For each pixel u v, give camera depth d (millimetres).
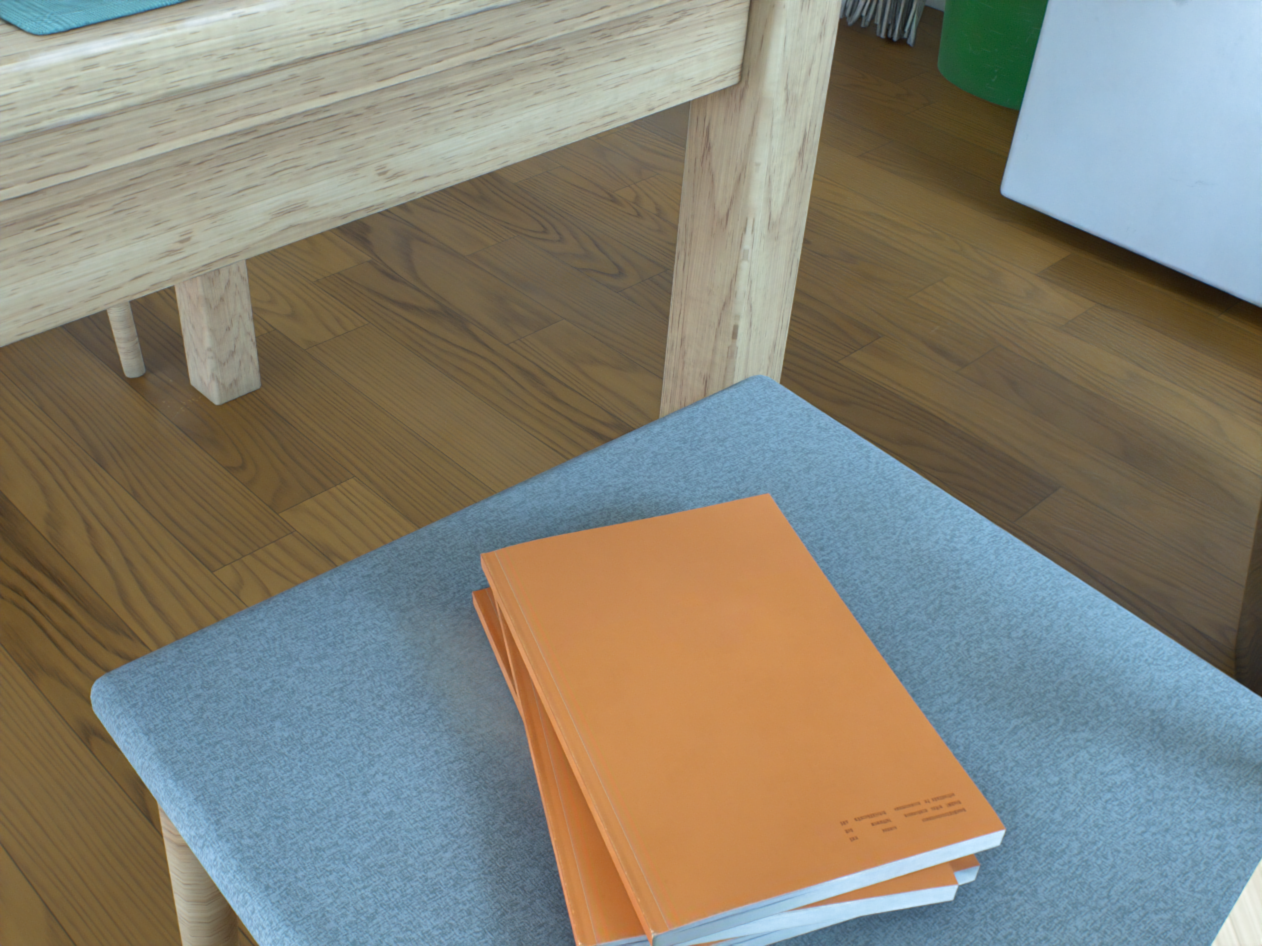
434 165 651
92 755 1150
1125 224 1845
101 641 1252
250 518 1396
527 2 602
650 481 743
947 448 1555
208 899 689
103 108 454
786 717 569
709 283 872
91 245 544
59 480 1426
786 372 1658
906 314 1778
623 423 1558
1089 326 1780
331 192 616
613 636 598
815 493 743
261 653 629
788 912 511
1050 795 589
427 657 632
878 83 2376
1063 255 1926
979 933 534
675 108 2247
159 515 1392
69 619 1272
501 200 1964
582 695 571
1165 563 1419
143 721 594
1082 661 654
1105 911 545
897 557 705
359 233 1867
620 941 497
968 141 2208
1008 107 2320
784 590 629
